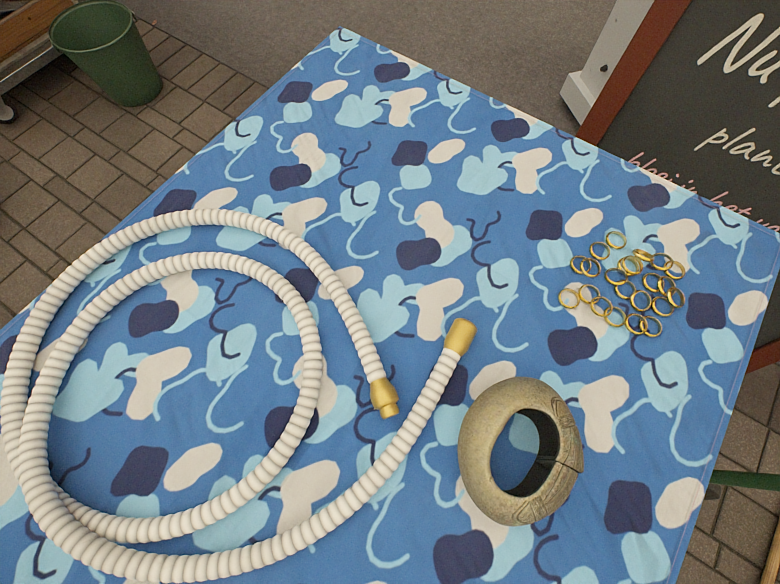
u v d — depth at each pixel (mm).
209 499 284
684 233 372
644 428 304
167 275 346
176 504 282
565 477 256
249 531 276
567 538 275
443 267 357
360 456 295
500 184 393
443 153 408
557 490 253
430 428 303
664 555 272
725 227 375
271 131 419
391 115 428
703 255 363
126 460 294
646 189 391
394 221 376
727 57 546
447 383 306
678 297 346
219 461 294
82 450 296
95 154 1498
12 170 1462
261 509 281
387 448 287
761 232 373
